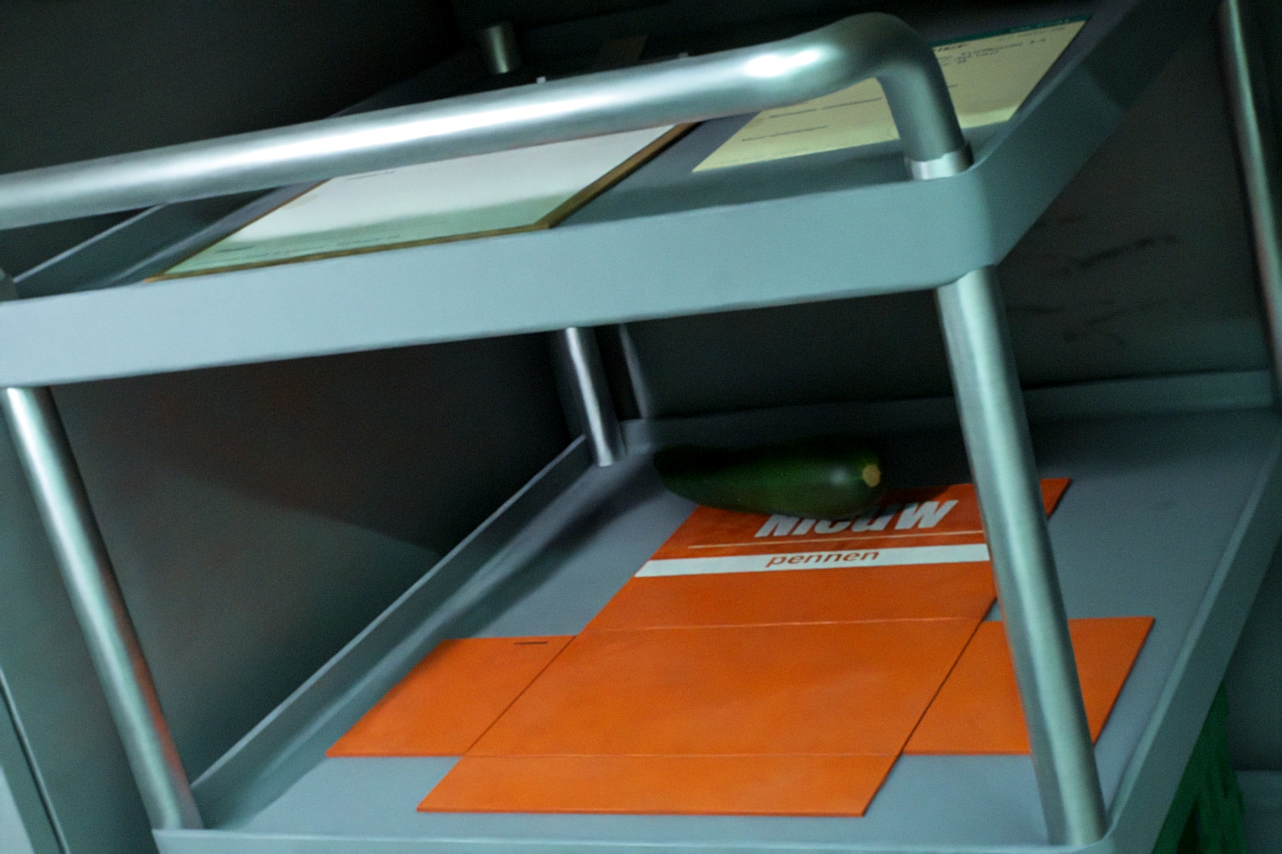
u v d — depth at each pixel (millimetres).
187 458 1219
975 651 1115
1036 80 1014
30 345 1012
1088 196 1359
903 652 1135
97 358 998
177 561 1206
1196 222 1337
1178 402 1362
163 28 1227
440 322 911
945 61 1110
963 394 830
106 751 1147
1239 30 1238
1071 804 880
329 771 1179
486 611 1336
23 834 1096
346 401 1354
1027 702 871
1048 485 1294
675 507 1423
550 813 1071
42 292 1075
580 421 1583
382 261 911
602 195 1017
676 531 1374
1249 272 1335
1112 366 1396
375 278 916
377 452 1379
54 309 997
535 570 1380
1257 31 1243
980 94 1016
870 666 1129
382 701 1241
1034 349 1414
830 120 1045
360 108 1322
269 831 1079
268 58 1309
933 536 1265
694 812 1033
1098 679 1055
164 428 1204
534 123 787
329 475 1333
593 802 1065
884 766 1027
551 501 1484
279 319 946
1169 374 1363
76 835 1123
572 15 1458
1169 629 1092
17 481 1104
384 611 1316
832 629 1182
